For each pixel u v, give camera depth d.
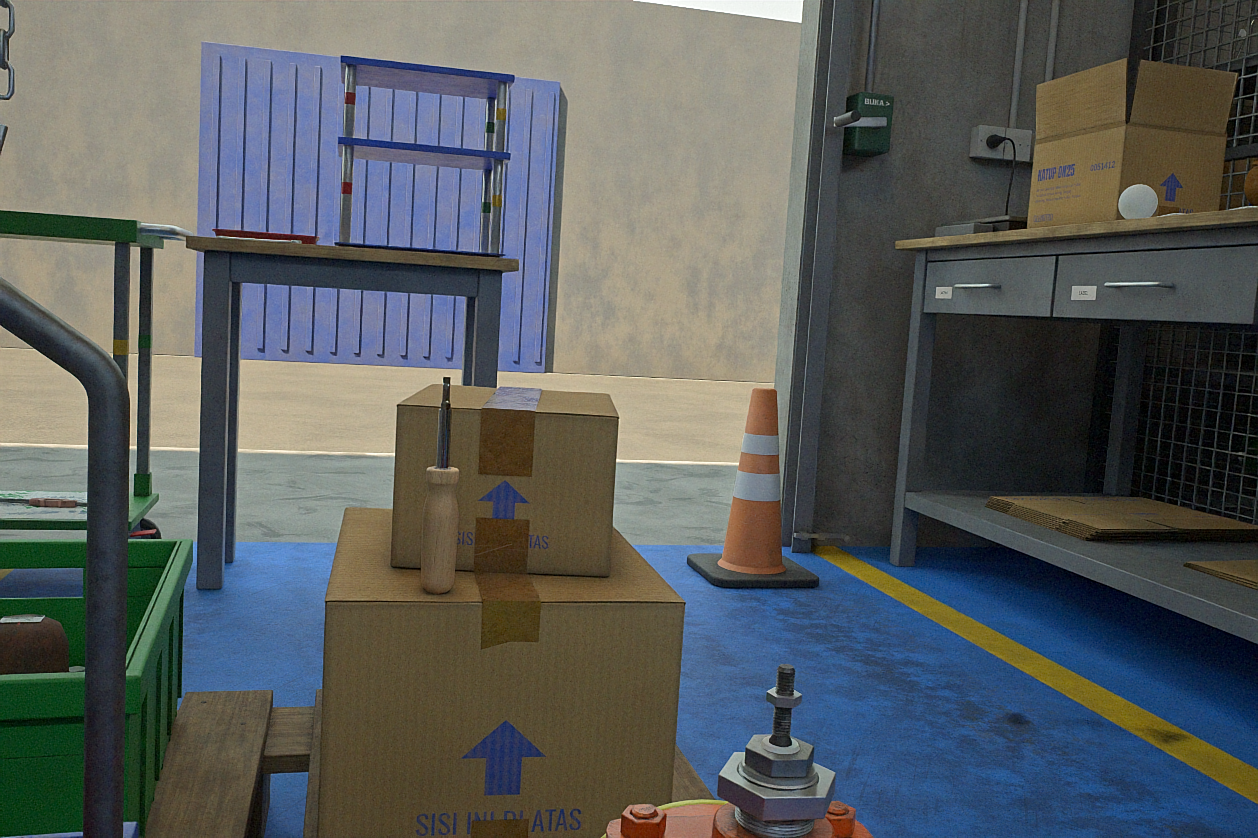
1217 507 3.336
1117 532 2.325
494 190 2.367
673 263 10.234
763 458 2.619
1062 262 2.262
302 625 2.063
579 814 0.940
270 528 2.874
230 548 2.486
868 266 3.024
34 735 0.789
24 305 0.382
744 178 10.308
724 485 4.074
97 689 0.402
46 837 0.558
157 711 1.019
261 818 1.204
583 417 0.987
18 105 8.783
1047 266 2.310
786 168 10.397
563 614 0.918
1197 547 2.333
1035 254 2.355
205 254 2.190
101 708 0.402
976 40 3.027
